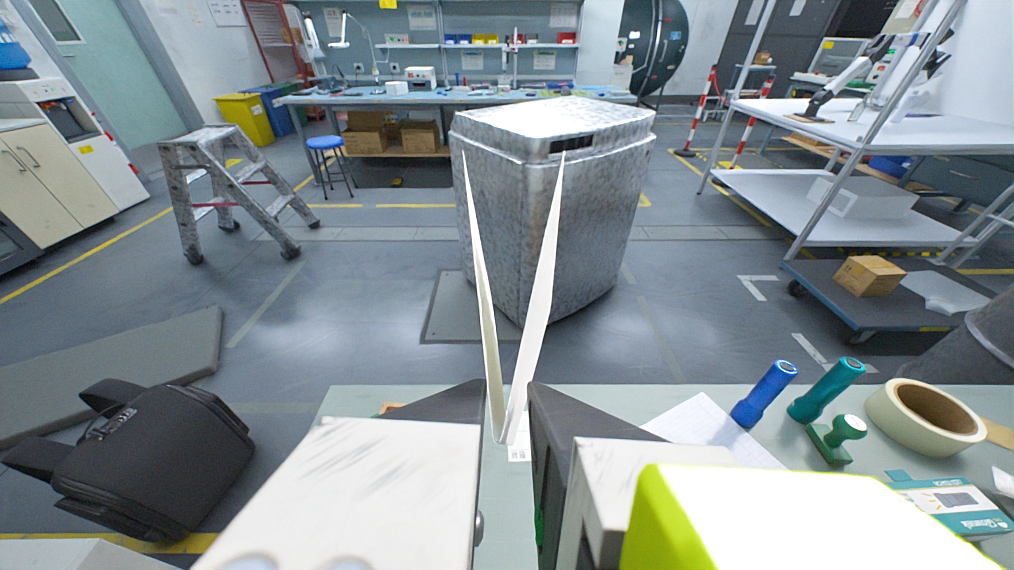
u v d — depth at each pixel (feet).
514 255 4.797
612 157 4.258
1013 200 6.735
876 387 1.778
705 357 5.207
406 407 0.246
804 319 5.871
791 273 5.986
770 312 6.015
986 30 6.585
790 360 5.158
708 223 8.705
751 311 6.037
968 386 1.783
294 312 6.054
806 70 15.296
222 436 3.503
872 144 5.404
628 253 7.579
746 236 8.155
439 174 11.636
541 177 3.853
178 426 3.124
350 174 10.226
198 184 10.939
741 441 1.547
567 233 4.580
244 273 7.012
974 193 7.264
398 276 6.912
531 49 10.454
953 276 5.778
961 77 6.929
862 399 1.721
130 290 6.574
